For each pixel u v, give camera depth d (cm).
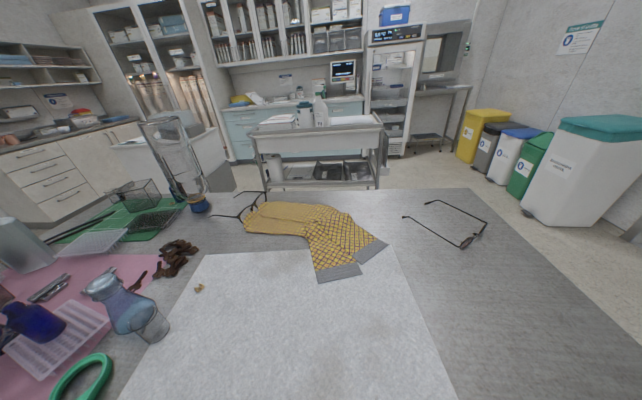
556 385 23.7
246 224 54.1
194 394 25.6
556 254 141.7
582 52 171.2
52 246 54.9
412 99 257.2
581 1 171.7
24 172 198.1
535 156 176.7
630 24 142.9
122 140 287.2
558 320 29.4
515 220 173.8
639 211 139.8
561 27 187.5
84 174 244.3
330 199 62.5
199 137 157.5
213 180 170.9
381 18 231.9
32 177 203.2
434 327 30.0
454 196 58.0
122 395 26.2
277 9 246.9
